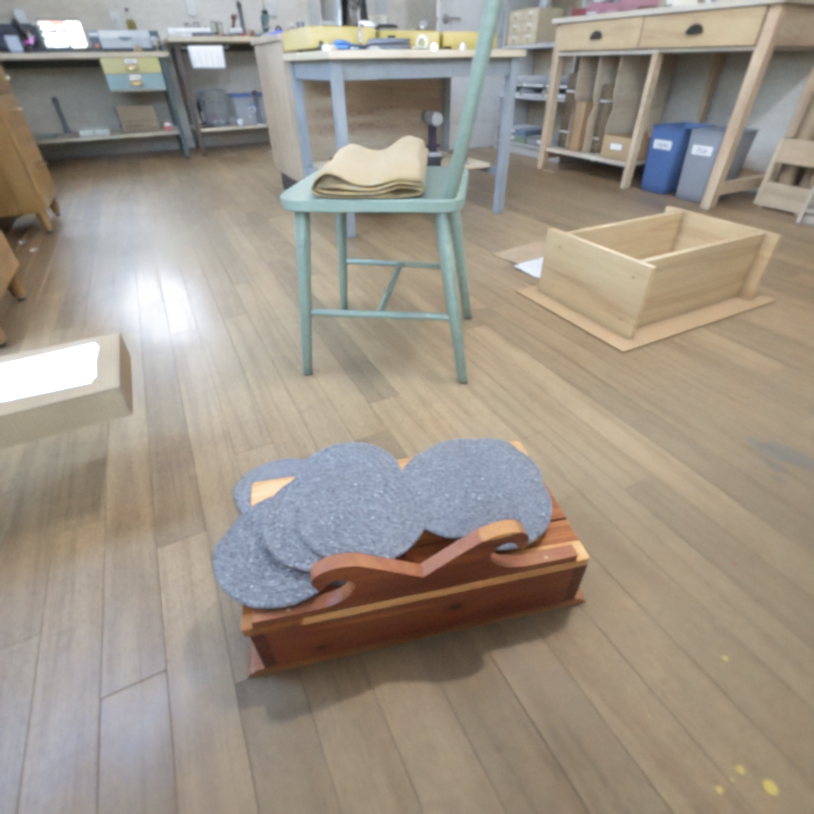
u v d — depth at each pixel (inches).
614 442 39.49
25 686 24.48
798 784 20.72
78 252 82.16
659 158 108.25
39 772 21.46
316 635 23.57
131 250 82.59
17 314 61.75
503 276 70.11
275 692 24.12
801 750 21.74
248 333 56.39
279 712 23.37
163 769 21.52
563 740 22.24
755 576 29.12
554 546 25.43
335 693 24.05
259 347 53.57
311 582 20.70
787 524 32.31
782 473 36.28
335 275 71.38
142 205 109.35
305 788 20.89
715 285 58.41
